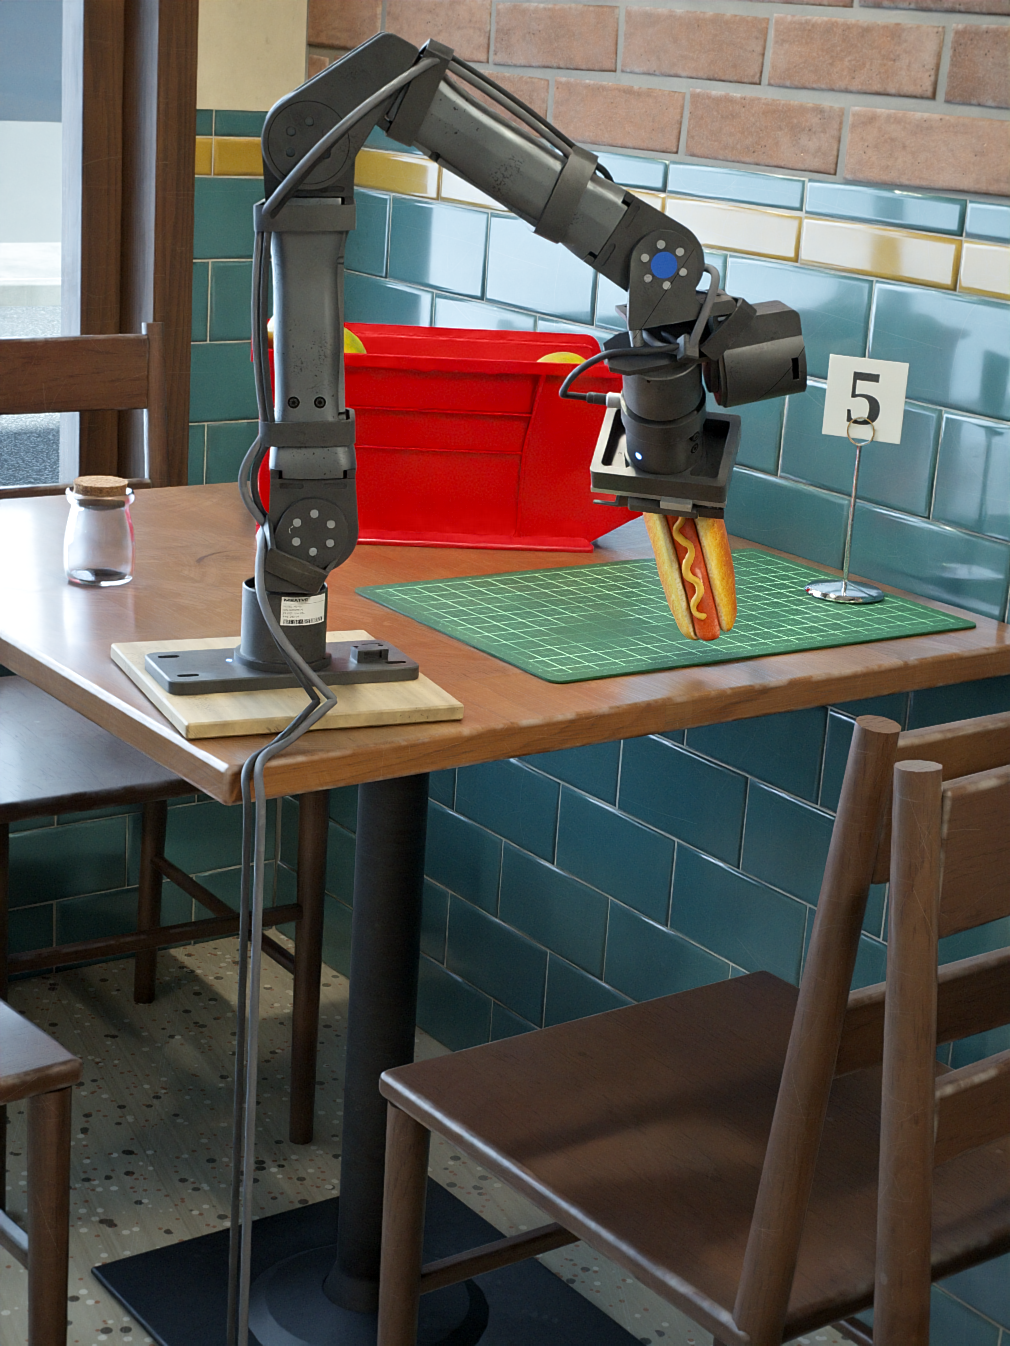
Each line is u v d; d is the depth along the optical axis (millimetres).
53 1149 1684
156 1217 2351
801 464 2142
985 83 1907
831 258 2078
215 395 2833
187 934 2367
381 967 2056
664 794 2369
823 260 2087
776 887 2242
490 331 2241
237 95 2742
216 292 2796
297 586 1565
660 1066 1726
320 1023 2826
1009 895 1245
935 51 1949
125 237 2787
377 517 2092
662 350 1543
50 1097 1671
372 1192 2120
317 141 1477
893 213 2009
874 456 2062
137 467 2831
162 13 2656
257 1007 1477
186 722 1497
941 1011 1379
